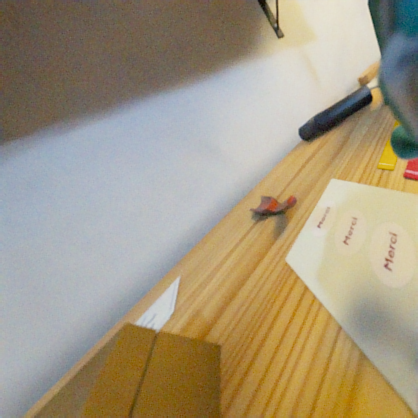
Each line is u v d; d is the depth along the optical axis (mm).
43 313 174
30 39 177
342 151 262
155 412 70
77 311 189
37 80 178
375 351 77
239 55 344
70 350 185
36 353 170
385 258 106
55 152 184
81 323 191
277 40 418
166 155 252
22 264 167
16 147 168
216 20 314
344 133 320
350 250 122
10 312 162
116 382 68
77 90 197
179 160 263
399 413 62
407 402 63
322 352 86
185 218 265
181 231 261
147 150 237
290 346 95
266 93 387
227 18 329
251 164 351
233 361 103
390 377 69
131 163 225
